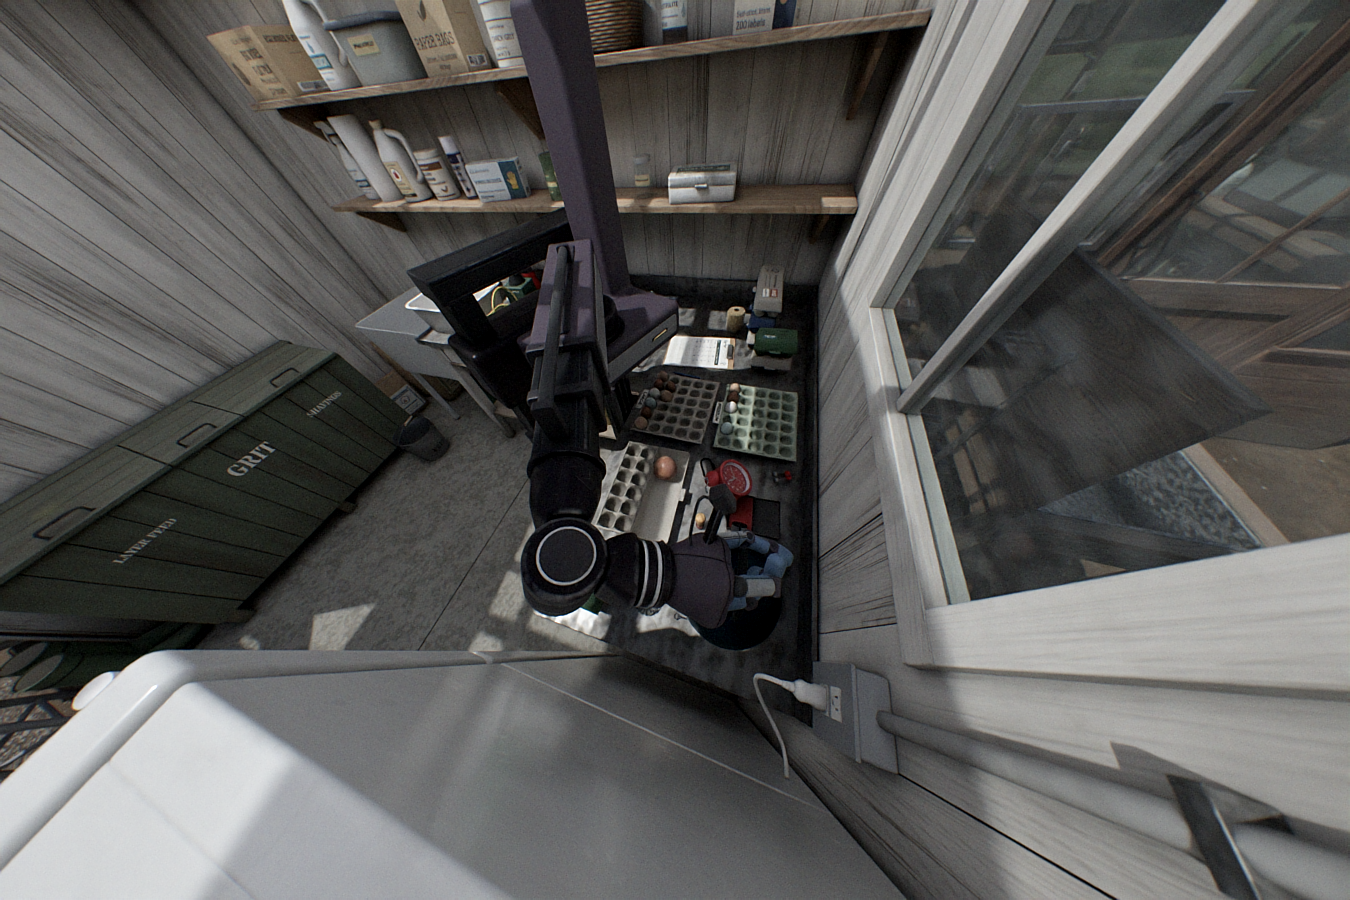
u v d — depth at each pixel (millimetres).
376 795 152
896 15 644
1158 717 148
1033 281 283
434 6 879
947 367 371
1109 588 164
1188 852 124
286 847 138
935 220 483
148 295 1402
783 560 304
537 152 1243
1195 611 134
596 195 586
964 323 341
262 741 162
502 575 1623
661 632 660
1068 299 710
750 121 993
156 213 1382
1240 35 172
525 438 2207
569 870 150
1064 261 738
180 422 1410
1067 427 656
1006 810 204
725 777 354
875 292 593
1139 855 145
